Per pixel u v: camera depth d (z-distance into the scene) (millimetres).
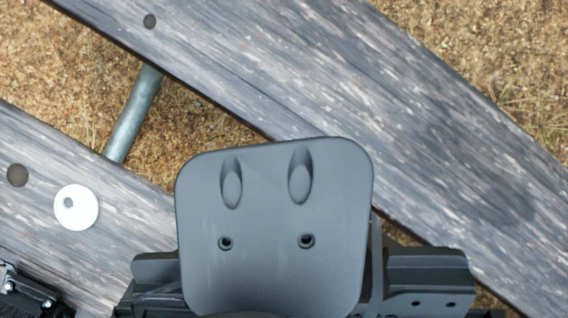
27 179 317
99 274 349
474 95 539
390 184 595
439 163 579
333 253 86
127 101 913
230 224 93
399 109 553
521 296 658
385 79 538
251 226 91
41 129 303
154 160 1003
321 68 537
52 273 350
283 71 541
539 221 605
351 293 89
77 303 361
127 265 345
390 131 565
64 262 346
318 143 78
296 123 568
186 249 100
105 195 321
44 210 328
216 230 95
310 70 539
